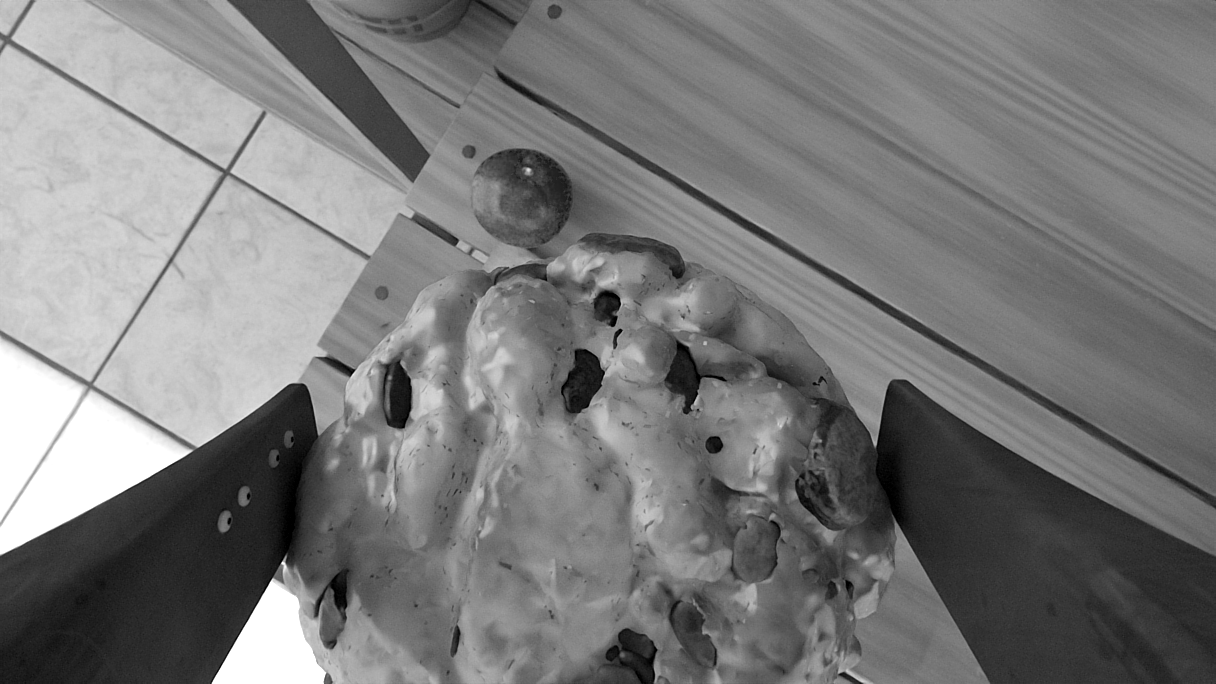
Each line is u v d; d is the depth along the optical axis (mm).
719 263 460
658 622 100
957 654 454
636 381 104
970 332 460
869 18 362
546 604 98
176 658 81
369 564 104
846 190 463
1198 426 460
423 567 104
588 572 98
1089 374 460
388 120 615
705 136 463
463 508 103
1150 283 447
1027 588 80
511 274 114
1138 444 459
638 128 462
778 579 102
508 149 424
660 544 98
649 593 99
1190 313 454
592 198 461
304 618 113
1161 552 73
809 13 385
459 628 99
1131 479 458
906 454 111
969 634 93
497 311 104
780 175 462
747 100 464
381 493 105
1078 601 72
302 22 441
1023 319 461
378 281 458
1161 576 69
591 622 99
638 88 463
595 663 99
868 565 110
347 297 457
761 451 106
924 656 454
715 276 111
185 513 83
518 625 98
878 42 375
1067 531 77
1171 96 303
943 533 100
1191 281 421
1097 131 347
